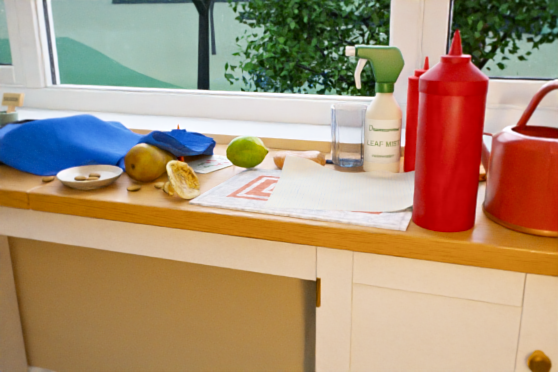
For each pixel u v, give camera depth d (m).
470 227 0.729
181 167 0.870
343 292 0.791
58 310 1.512
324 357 0.830
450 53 0.692
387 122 0.945
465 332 0.755
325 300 0.803
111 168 0.971
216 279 1.318
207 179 0.959
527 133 0.800
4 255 1.470
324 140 1.144
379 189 0.882
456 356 0.769
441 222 0.718
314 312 1.256
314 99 1.310
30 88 1.551
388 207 0.802
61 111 1.504
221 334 1.356
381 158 0.963
